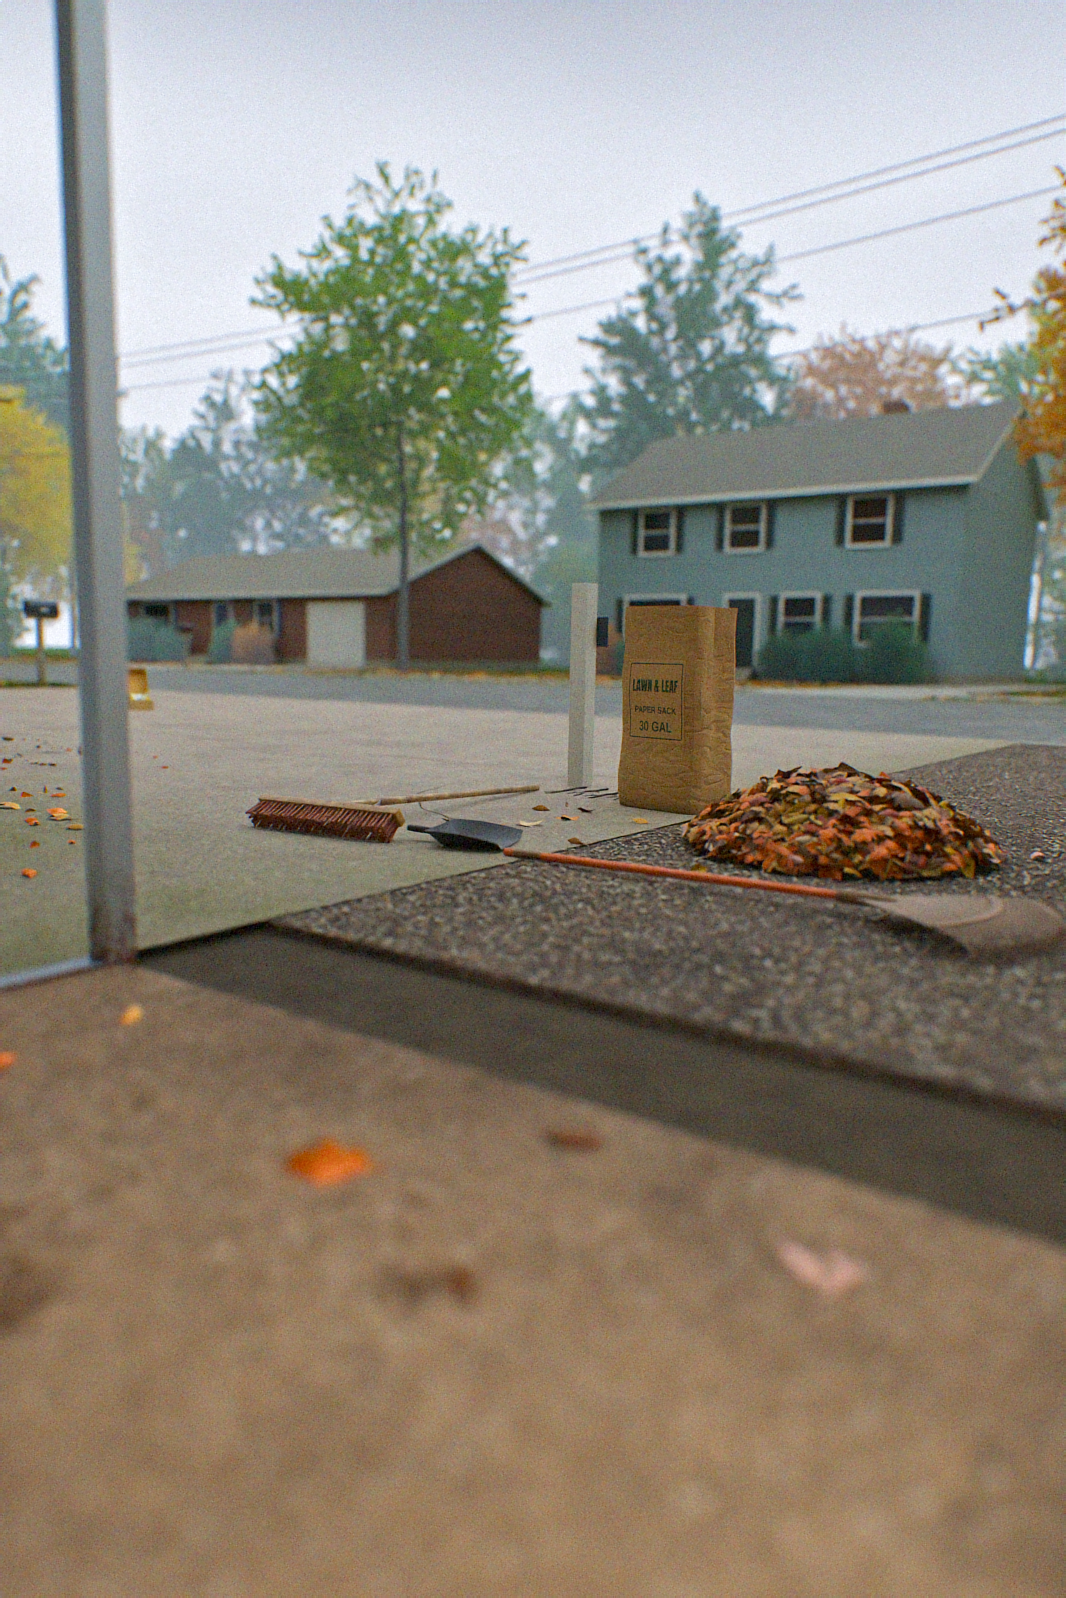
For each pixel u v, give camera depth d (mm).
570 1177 1306
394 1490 814
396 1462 842
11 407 44171
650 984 2102
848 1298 1070
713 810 3602
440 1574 740
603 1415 899
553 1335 1003
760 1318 1035
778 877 3156
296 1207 1223
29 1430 868
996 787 5555
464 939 2404
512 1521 787
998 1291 1087
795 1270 1117
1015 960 2272
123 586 2075
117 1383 926
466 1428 880
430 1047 1813
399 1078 1599
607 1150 1380
